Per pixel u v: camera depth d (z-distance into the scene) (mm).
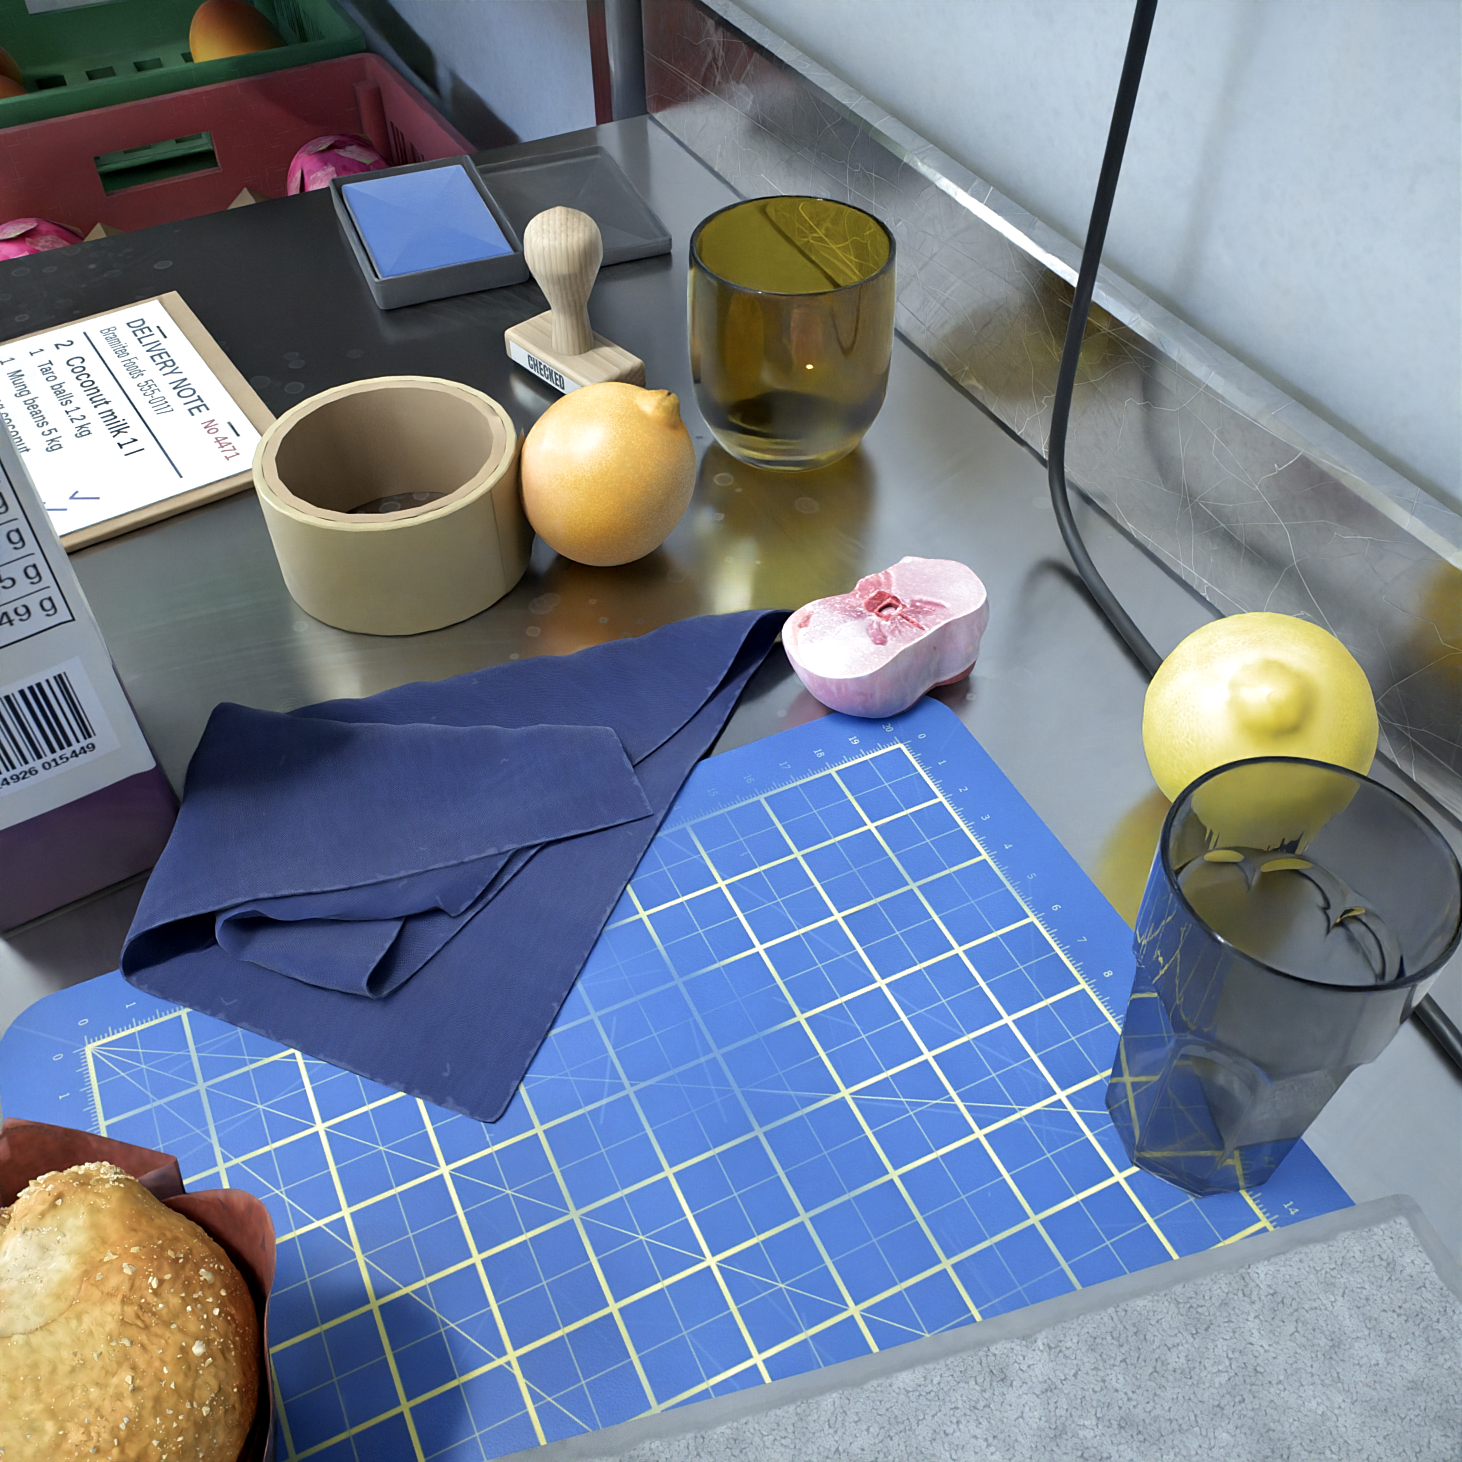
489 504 485
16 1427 237
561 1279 339
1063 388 506
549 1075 376
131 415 586
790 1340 329
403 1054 379
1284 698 361
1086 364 525
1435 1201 356
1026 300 543
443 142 1043
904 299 622
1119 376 510
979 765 452
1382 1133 369
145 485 553
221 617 508
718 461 571
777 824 435
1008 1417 315
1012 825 435
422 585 487
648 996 393
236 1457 261
